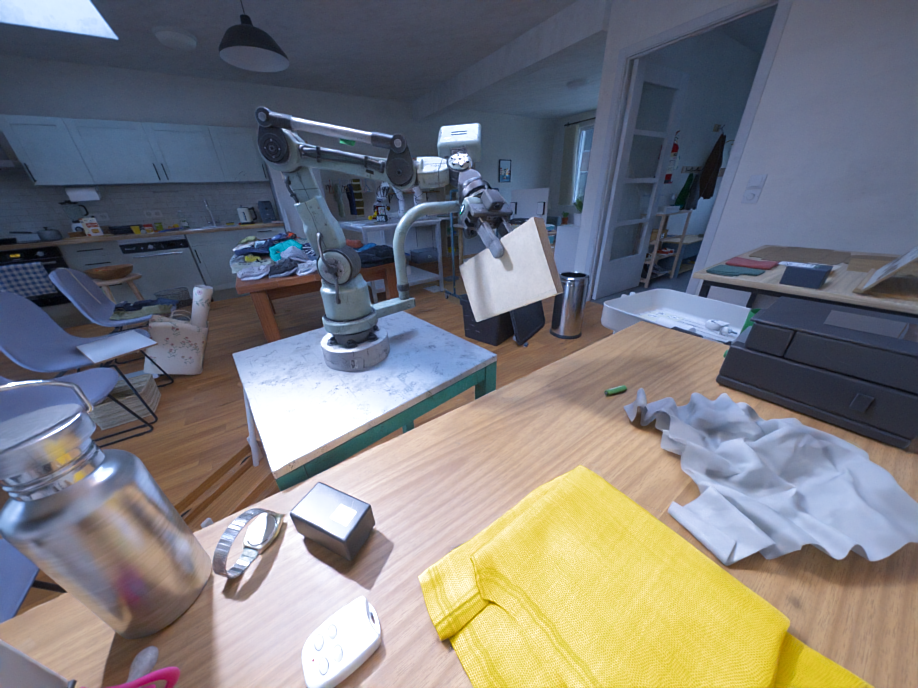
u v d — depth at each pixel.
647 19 2.173
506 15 2.614
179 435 1.631
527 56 2.958
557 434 0.456
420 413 0.534
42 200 3.199
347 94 4.358
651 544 0.297
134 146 3.217
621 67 2.381
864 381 0.406
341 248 0.549
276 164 0.474
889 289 1.065
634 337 0.737
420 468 0.411
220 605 0.279
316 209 0.512
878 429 0.408
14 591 0.588
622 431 0.455
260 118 0.424
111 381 1.336
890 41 1.434
